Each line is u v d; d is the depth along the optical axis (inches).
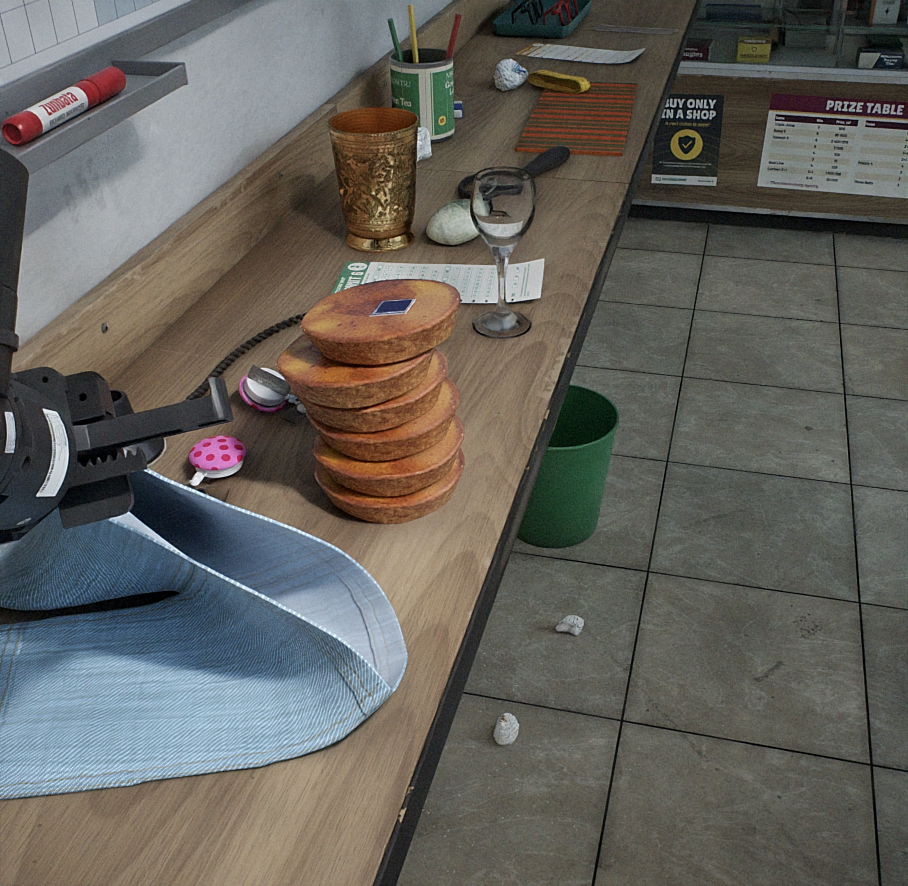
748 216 141.42
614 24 72.90
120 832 19.63
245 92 41.27
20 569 24.51
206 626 23.74
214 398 16.57
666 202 141.91
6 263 12.87
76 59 29.39
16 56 27.20
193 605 24.23
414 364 25.05
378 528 27.02
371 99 53.09
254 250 41.81
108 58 30.85
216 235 38.90
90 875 18.89
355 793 20.26
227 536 24.89
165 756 20.90
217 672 22.74
